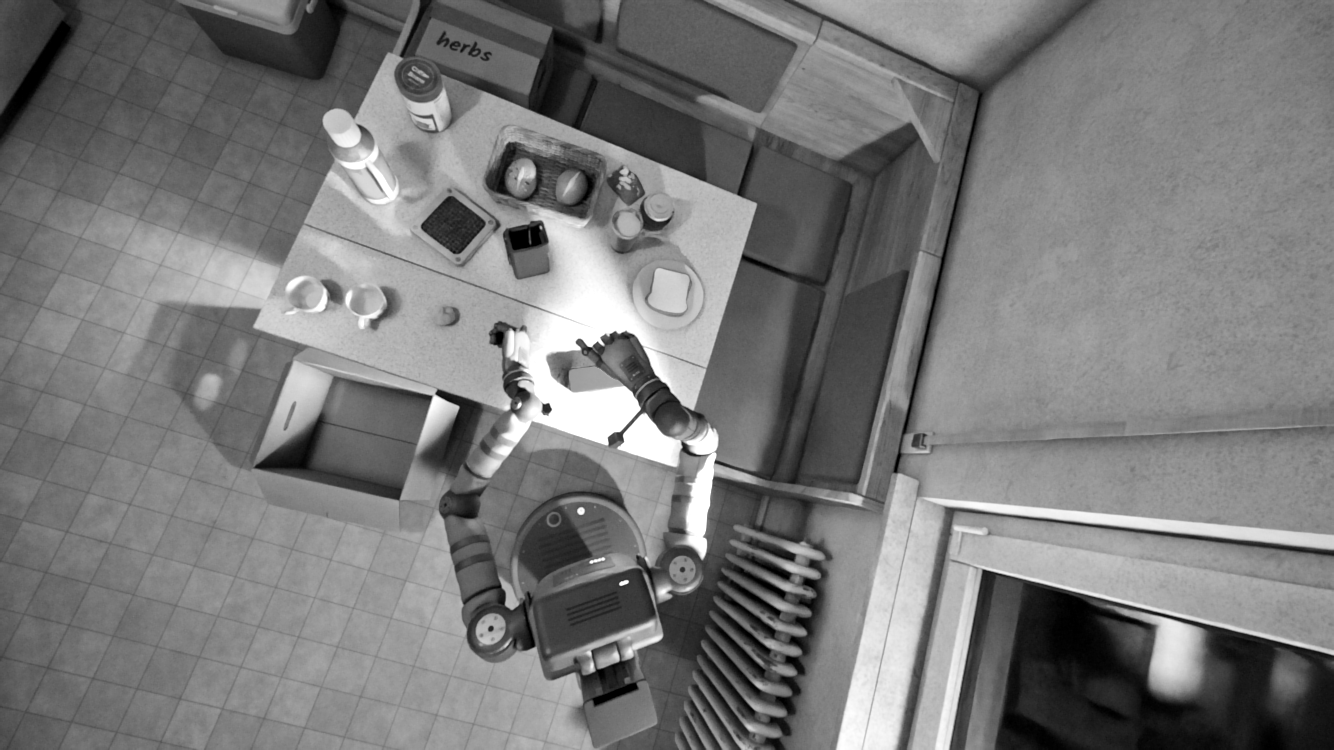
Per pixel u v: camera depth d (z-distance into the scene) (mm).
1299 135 824
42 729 1741
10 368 1859
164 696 1814
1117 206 1096
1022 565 1124
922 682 1302
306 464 1988
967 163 1682
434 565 2029
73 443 1864
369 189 1364
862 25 1641
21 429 1841
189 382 1957
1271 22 923
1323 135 794
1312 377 712
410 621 1987
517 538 1898
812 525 1842
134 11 2097
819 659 1544
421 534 2035
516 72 1669
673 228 1600
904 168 1917
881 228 1930
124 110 2041
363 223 1431
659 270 1528
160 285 1983
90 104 2022
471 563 1145
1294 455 703
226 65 2135
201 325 1990
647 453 1492
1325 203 763
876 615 1314
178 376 1953
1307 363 722
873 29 1642
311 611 1931
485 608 1103
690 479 1220
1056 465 1030
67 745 1747
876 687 1289
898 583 1337
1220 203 902
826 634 1552
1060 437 1013
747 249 1956
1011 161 1476
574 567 1235
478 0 1683
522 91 1663
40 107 1988
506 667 2027
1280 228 806
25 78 1959
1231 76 959
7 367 1858
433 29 1637
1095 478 948
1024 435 1093
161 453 1910
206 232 2037
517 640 1082
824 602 1617
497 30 1675
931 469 1363
